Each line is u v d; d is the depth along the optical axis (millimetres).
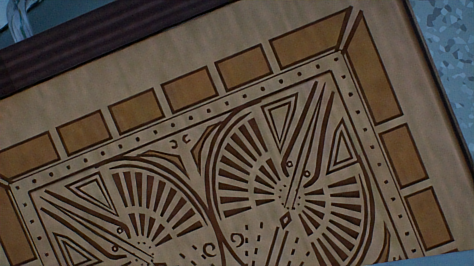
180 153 130
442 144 127
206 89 129
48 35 129
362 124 127
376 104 127
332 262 130
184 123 129
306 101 128
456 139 127
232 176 130
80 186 132
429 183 127
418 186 128
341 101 127
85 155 131
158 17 128
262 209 130
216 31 128
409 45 126
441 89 130
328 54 127
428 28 397
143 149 130
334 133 128
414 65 126
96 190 131
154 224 131
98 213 132
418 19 397
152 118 130
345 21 126
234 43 128
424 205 128
